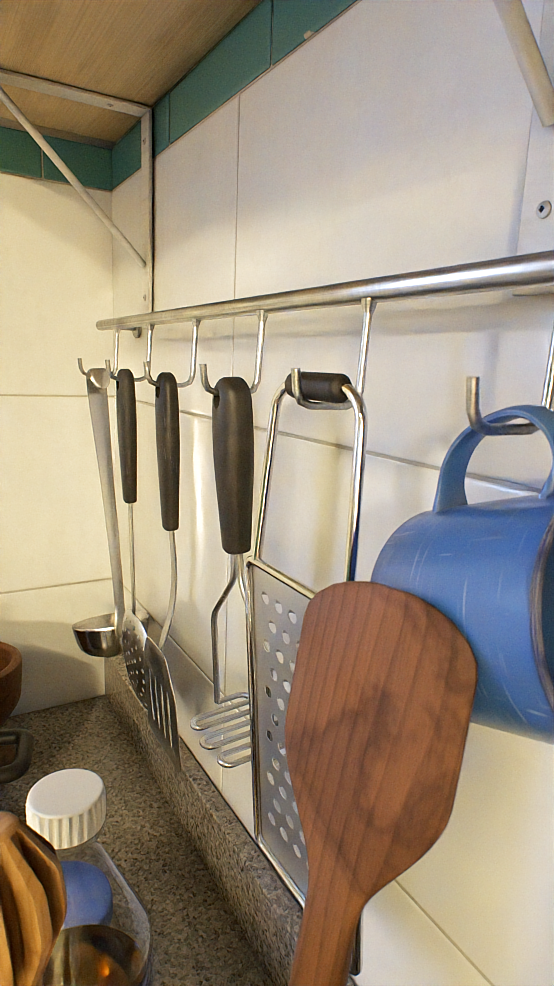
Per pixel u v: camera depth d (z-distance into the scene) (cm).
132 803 67.2
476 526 20.5
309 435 42.1
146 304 66.3
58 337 77.1
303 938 21.2
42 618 82.9
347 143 36.4
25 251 73.4
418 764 19.2
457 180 29.5
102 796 29.3
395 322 33.9
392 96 32.9
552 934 27.7
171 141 59.4
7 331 74.1
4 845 19.1
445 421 31.2
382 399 35.3
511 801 29.2
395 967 37.8
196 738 64.2
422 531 22.8
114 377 55.5
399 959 37.4
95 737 78.7
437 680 19.1
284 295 35.7
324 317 39.6
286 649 33.1
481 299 28.8
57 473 80.3
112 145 76.6
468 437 22.6
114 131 69.5
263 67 44.0
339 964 20.4
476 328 29.1
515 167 26.7
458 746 18.6
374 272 35.1
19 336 74.9
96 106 62.7
